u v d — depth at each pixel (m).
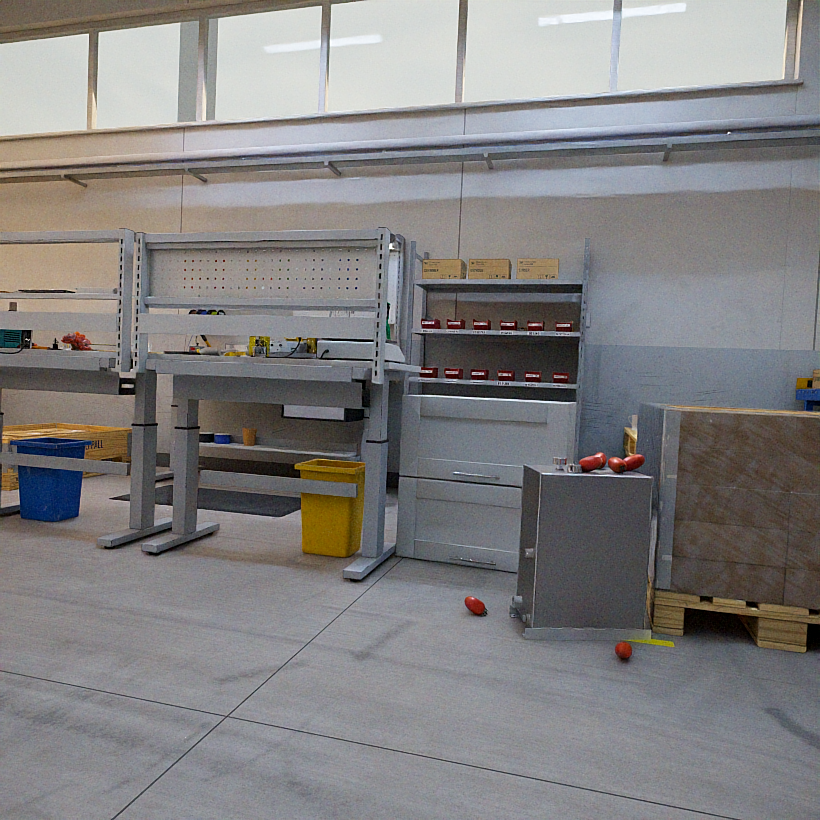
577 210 4.633
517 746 1.489
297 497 4.405
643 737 1.553
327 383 2.750
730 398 4.398
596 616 2.148
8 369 3.198
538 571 2.125
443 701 1.685
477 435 2.927
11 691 1.636
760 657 2.063
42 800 1.231
